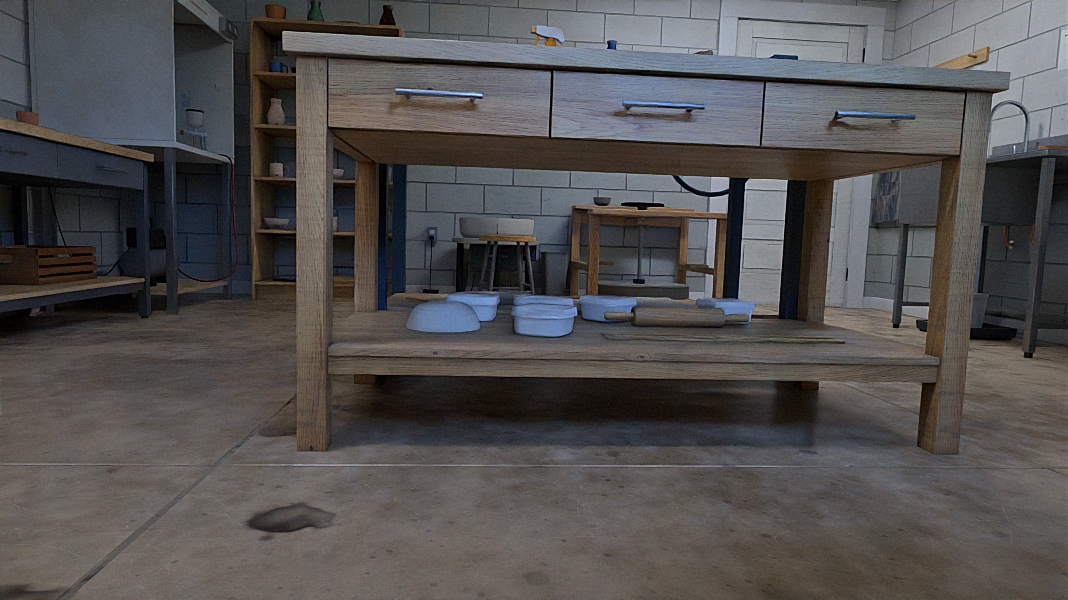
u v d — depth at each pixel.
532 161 1.758
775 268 4.837
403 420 1.603
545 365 1.390
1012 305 3.628
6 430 1.431
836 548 0.998
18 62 3.147
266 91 4.269
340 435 1.470
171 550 0.927
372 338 1.471
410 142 1.463
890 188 4.638
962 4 4.065
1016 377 2.403
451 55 1.283
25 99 3.195
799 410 1.823
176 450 1.338
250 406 1.685
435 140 1.419
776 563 0.945
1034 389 2.203
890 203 4.646
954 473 1.350
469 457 1.353
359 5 4.423
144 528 0.996
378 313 1.923
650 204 4.169
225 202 4.045
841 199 4.824
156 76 3.243
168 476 1.199
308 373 1.340
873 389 2.123
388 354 1.355
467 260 4.645
